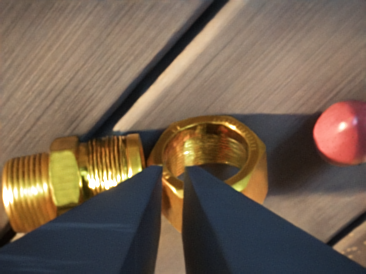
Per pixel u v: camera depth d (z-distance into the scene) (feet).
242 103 0.984
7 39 0.890
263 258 0.271
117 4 0.873
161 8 0.882
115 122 1.001
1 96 0.942
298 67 0.955
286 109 0.998
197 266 0.331
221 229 0.295
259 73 0.956
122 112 0.994
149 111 0.979
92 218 0.301
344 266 0.266
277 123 1.012
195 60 0.934
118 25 0.891
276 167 1.064
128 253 0.276
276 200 1.107
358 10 0.908
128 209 0.312
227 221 0.303
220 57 0.934
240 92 0.972
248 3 0.888
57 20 0.879
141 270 0.317
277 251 0.277
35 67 0.919
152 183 0.344
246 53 0.934
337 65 0.959
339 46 0.940
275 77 0.962
